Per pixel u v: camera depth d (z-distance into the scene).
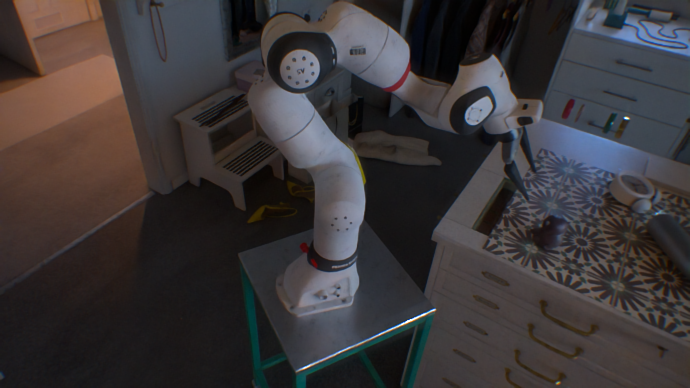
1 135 3.086
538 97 3.433
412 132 3.372
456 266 1.354
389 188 2.884
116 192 2.732
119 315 2.113
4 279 2.230
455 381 1.636
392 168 3.039
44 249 2.381
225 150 2.631
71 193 2.706
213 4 2.502
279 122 0.913
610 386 1.265
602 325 1.184
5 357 1.936
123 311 2.130
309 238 1.417
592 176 1.526
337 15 0.846
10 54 3.842
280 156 2.778
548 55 3.246
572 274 1.204
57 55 4.001
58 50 4.073
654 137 2.602
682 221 1.381
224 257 2.401
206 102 2.649
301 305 1.216
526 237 1.298
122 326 2.072
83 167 2.889
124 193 2.729
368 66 0.891
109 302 2.162
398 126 3.423
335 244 1.131
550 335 1.295
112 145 3.074
